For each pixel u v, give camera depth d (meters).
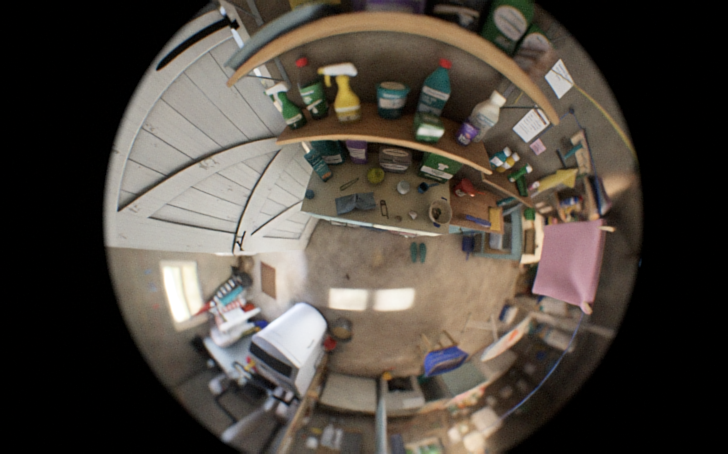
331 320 1.305
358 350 1.187
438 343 1.150
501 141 0.320
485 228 0.747
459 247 1.476
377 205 0.681
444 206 0.641
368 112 0.367
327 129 0.352
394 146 0.655
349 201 0.664
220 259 0.916
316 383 0.460
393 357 1.142
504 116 0.193
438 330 1.233
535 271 0.946
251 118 0.258
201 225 0.191
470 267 1.414
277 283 1.390
